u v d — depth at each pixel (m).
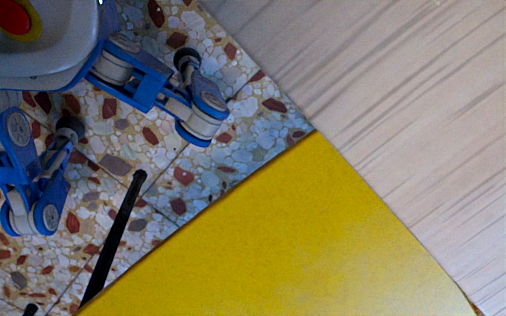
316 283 0.501
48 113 0.703
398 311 0.552
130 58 0.482
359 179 0.434
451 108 0.125
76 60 0.439
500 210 0.151
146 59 0.505
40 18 0.418
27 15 0.409
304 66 0.110
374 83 0.117
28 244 0.841
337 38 0.107
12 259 0.852
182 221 0.896
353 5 0.103
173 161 0.814
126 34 0.659
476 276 0.167
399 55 0.113
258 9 0.099
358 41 0.109
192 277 0.461
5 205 0.567
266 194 0.422
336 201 0.443
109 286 0.448
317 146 0.404
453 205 0.146
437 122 0.127
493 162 0.139
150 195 0.844
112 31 0.482
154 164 0.808
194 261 0.450
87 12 0.415
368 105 0.120
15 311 0.930
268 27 0.102
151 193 0.842
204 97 0.543
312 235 0.462
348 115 0.121
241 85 0.757
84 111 0.716
